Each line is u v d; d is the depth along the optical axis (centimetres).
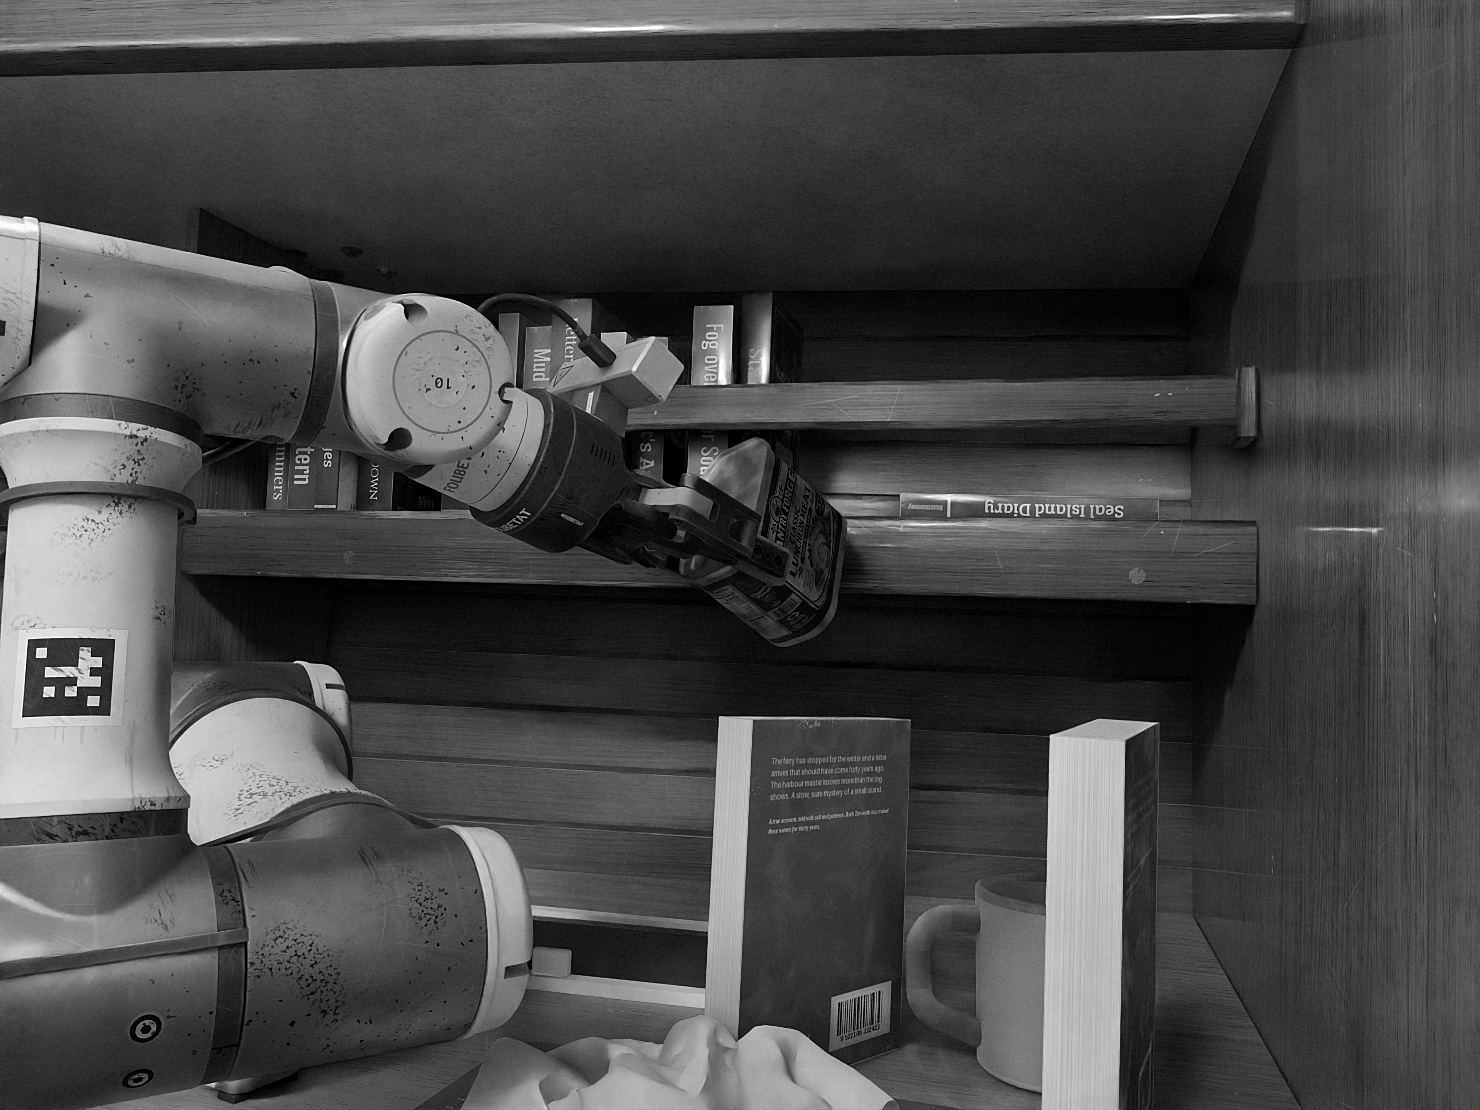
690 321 112.2
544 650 107.8
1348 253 50.5
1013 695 100.6
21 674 34.2
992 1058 57.6
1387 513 44.1
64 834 32.8
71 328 35.6
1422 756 39.5
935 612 103.5
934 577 75.0
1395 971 41.8
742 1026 52.6
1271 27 60.6
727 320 84.4
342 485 91.8
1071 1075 43.2
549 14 64.5
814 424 78.8
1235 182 81.2
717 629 105.4
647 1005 67.1
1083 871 43.6
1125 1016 44.1
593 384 59.8
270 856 37.1
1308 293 58.0
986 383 75.8
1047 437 104.7
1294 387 60.9
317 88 72.3
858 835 59.3
